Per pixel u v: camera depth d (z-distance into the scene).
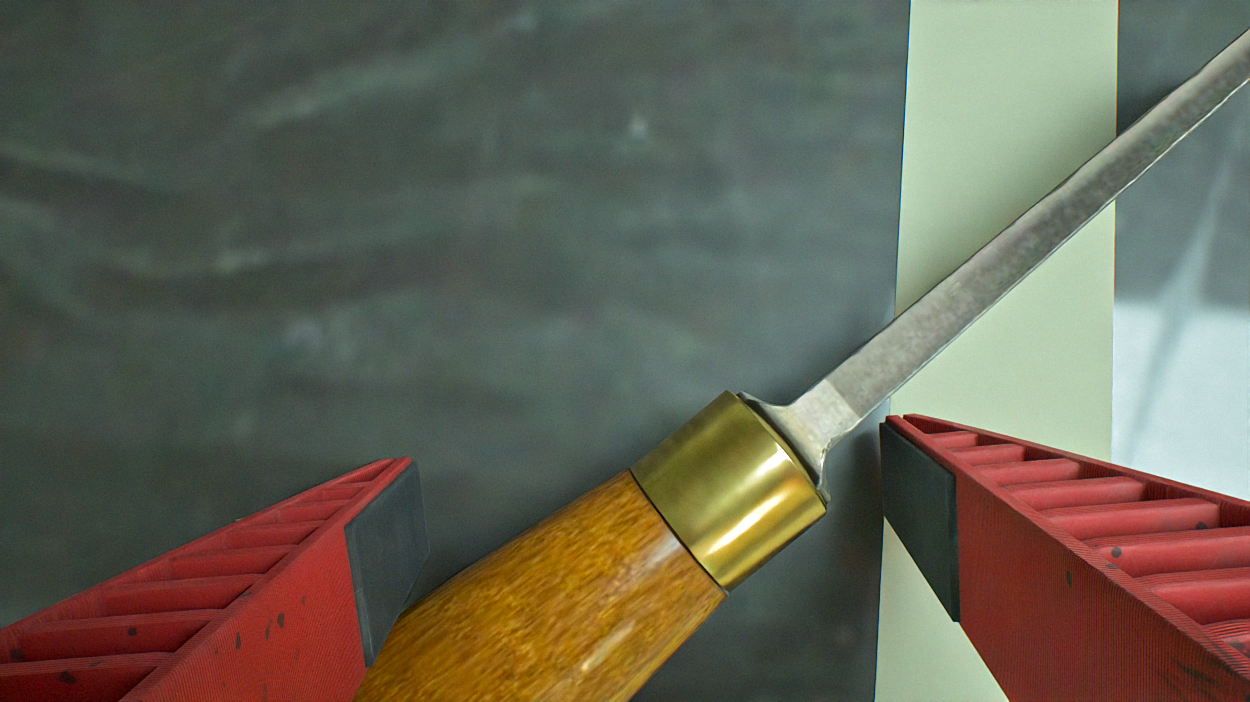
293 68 0.171
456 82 0.166
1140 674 0.068
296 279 0.164
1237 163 0.148
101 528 0.160
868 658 0.142
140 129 0.172
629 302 0.156
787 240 0.155
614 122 0.162
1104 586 0.072
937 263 0.151
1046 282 0.148
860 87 0.158
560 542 0.124
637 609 0.120
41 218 0.171
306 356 0.161
